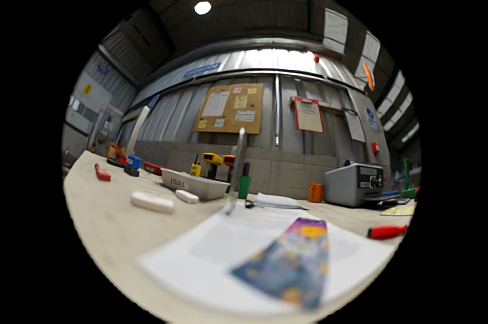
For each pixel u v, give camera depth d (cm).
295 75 85.2
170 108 117.3
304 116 67.1
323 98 79.3
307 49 99.3
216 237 8.5
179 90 126.6
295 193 57.7
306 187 57.1
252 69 102.3
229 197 16.6
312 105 68.1
